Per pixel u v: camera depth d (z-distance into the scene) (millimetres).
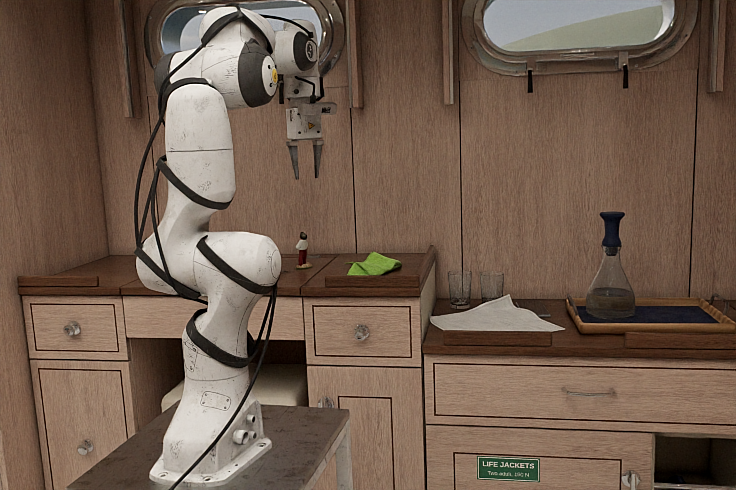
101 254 2211
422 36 1977
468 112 1991
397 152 2045
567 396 1623
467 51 1963
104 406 1839
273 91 1209
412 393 1686
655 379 1581
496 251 2044
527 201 2005
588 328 1676
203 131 1113
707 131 1891
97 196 2192
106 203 2231
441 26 1963
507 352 1618
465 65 1970
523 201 2007
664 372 1575
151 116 2155
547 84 1941
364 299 1667
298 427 1312
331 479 1762
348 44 1935
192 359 1178
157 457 1211
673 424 1592
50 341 1834
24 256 1847
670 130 1907
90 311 1798
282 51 1534
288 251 2154
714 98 1875
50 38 1964
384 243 2098
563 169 1973
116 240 2247
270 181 2126
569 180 1975
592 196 1972
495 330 1741
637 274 1987
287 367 2044
